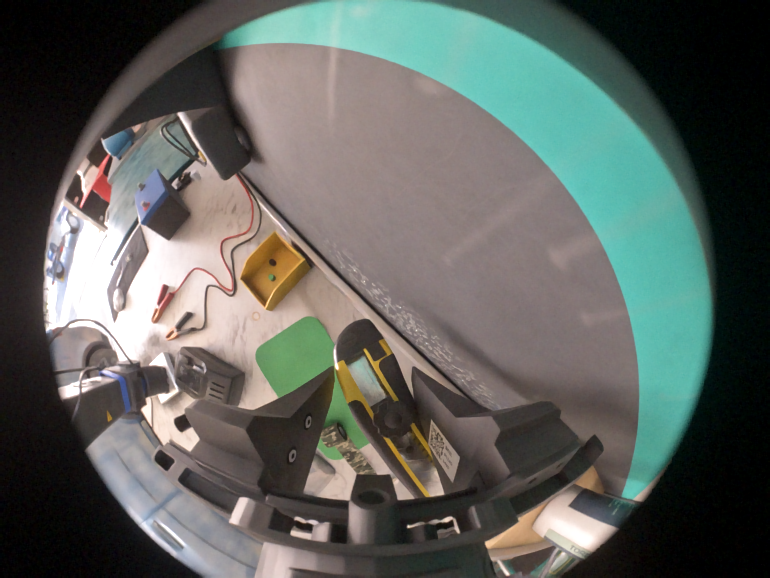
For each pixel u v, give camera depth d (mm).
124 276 229
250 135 124
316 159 90
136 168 277
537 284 50
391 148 54
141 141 296
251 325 288
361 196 90
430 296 118
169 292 250
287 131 84
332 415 275
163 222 239
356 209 104
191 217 302
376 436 89
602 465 58
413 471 86
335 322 313
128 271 235
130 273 236
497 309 76
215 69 52
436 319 139
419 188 60
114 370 87
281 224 286
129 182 263
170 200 228
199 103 69
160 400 195
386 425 87
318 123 64
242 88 67
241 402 255
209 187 322
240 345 277
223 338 273
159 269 265
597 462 66
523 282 55
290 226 315
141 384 135
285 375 277
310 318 303
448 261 80
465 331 117
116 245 227
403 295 154
